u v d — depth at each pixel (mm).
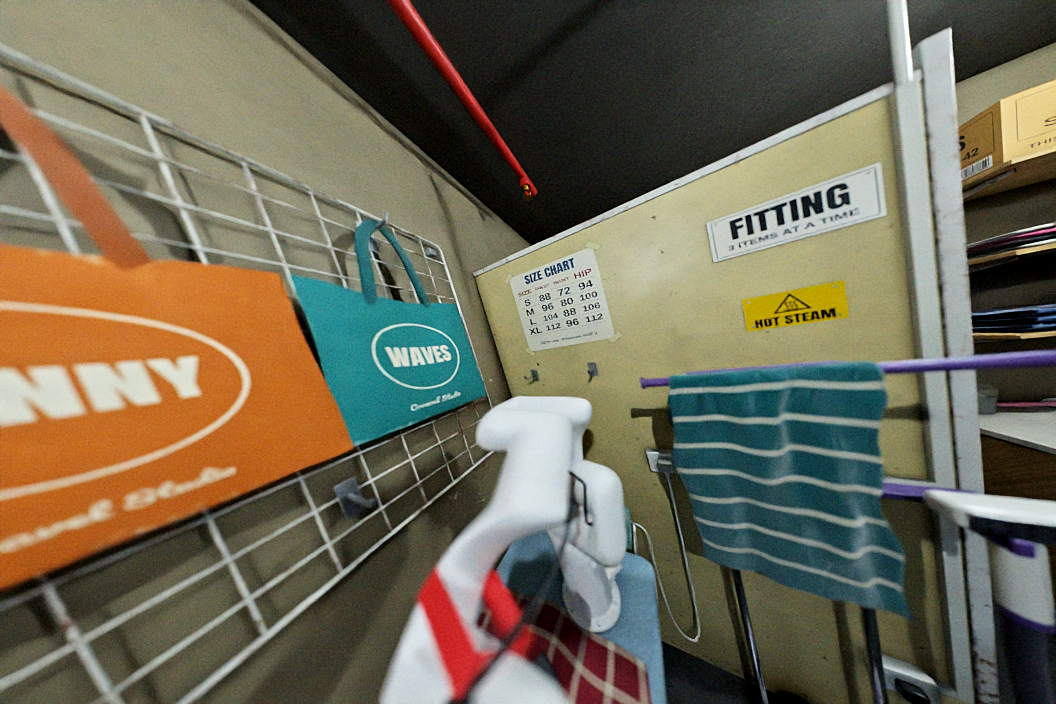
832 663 545
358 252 390
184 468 201
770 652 608
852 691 539
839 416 283
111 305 192
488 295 779
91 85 240
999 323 687
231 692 237
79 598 188
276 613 273
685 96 658
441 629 157
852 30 564
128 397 186
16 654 167
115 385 182
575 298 635
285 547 290
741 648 644
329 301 334
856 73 673
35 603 175
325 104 457
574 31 483
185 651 221
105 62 250
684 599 694
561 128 692
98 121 239
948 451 380
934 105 321
